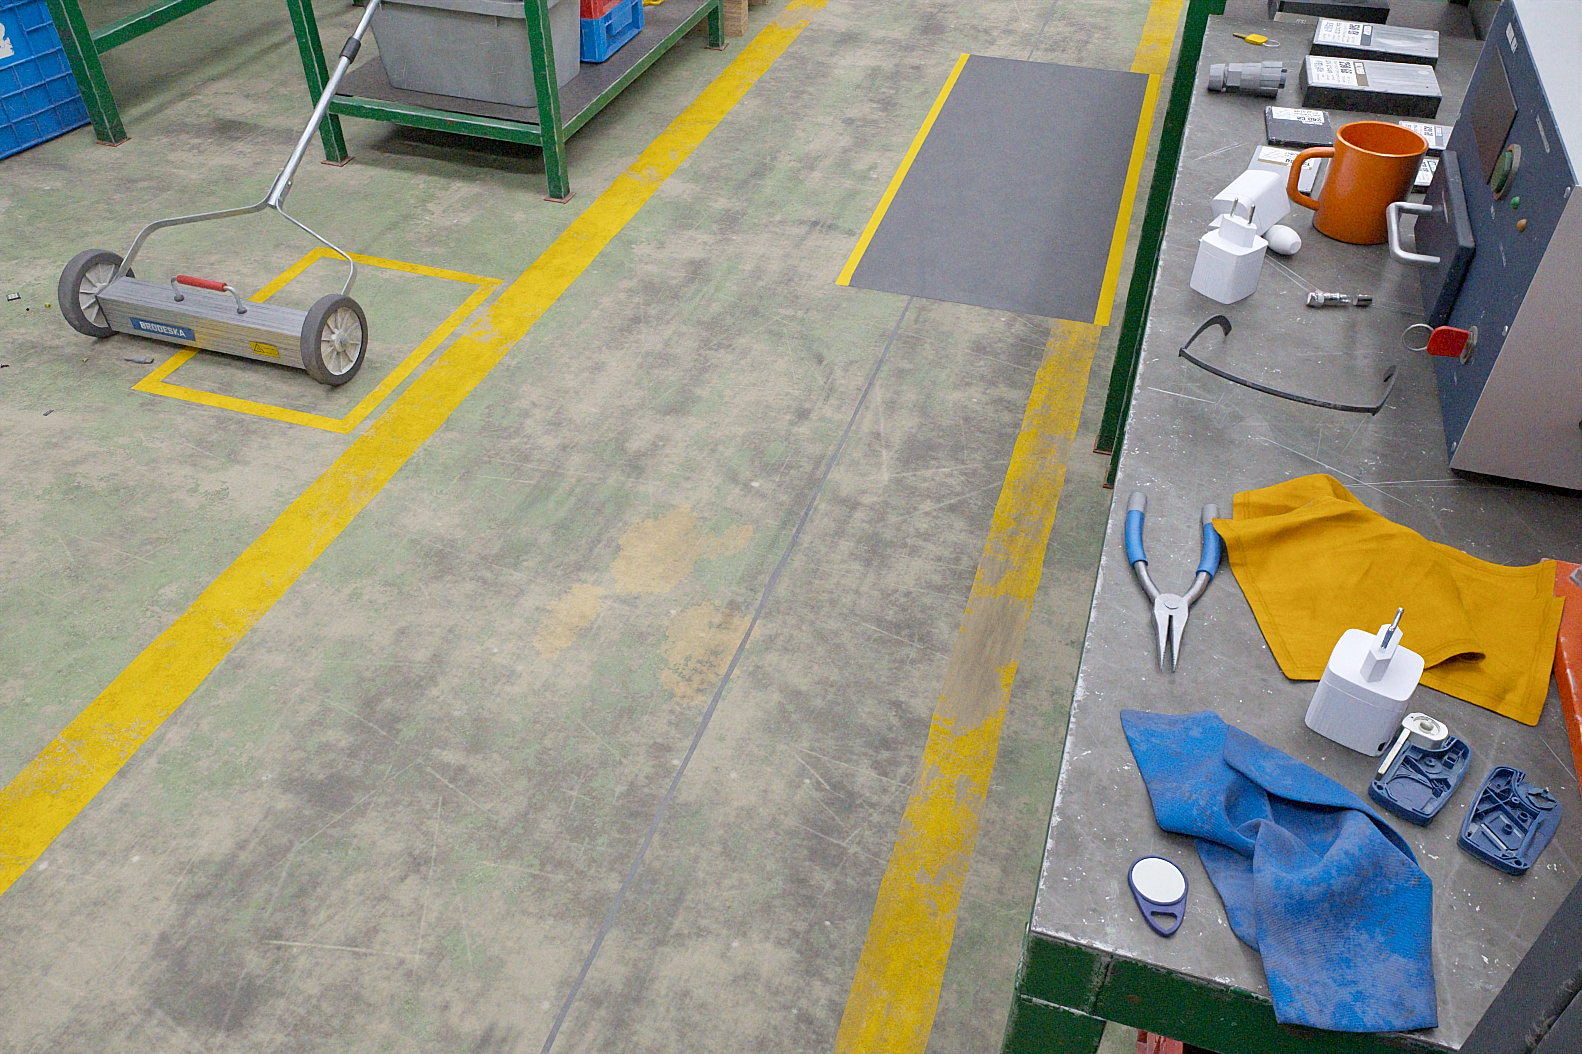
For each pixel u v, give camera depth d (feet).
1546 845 2.274
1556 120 2.850
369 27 13.009
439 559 6.738
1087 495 7.237
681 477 7.316
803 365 8.254
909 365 8.270
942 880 5.240
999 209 9.970
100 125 10.576
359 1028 4.724
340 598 6.497
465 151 10.738
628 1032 4.719
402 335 8.465
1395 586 2.699
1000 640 6.323
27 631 6.291
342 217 9.766
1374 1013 2.014
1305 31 5.559
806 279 9.134
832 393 8.007
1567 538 2.930
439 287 8.966
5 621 6.343
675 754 5.735
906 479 7.330
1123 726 2.465
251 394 7.903
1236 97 4.974
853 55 12.631
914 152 10.797
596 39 10.602
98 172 10.283
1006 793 5.591
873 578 6.667
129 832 5.384
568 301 8.844
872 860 5.312
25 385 7.938
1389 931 2.088
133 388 7.929
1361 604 2.673
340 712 5.905
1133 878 2.190
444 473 7.314
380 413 7.767
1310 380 3.428
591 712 5.922
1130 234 9.735
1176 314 3.690
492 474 7.313
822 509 7.107
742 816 5.476
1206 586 2.786
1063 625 6.414
